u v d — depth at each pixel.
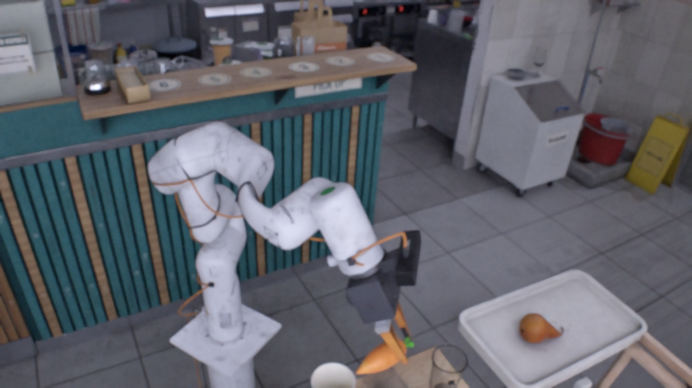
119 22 4.295
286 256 2.428
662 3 3.313
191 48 3.816
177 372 2.011
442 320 2.351
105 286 2.010
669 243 2.963
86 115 1.488
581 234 2.991
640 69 3.570
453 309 2.415
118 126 1.727
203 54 4.110
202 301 2.317
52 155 1.654
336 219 0.771
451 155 3.729
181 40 3.887
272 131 2.065
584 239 2.950
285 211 0.811
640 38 3.514
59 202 1.764
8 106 1.518
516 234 2.954
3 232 1.694
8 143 1.566
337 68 1.925
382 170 3.482
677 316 2.440
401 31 5.823
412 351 2.187
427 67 3.669
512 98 3.082
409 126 4.101
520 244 2.875
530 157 3.063
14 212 1.680
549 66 3.473
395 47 5.232
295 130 2.104
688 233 3.064
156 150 1.859
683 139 3.283
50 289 1.890
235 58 2.441
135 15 4.334
